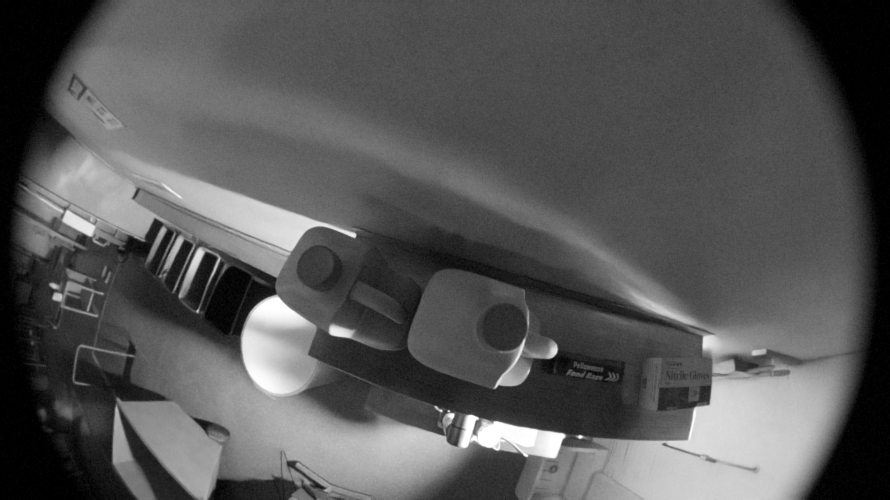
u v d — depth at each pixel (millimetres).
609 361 426
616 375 408
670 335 478
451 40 136
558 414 431
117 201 1233
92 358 1580
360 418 1787
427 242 496
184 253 1661
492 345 215
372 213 447
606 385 447
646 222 232
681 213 195
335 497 1497
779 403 389
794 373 368
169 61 155
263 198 551
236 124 278
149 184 979
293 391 1076
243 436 1628
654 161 162
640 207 217
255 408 1746
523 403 442
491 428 845
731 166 121
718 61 69
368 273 319
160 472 977
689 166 147
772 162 90
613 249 305
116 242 1636
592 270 381
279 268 1134
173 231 1611
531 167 231
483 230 382
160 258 1639
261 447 1610
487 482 1592
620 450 1306
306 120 250
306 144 296
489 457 1677
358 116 230
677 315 423
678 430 388
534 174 238
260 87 206
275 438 1660
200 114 263
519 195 277
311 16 127
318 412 1785
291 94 213
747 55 53
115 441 708
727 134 103
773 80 50
